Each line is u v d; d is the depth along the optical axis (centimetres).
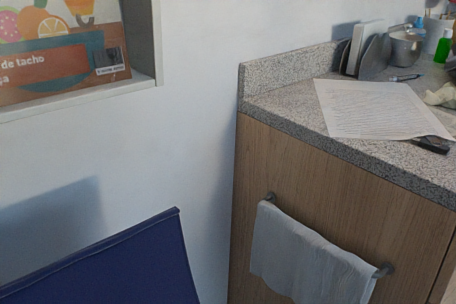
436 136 71.6
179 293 56.9
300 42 91.2
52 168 63.4
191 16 69.4
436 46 115.7
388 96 87.2
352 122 75.3
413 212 62.7
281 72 88.1
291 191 81.2
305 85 91.7
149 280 53.8
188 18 69.2
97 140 66.7
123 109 67.6
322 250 72.4
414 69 104.4
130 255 51.8
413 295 67.4
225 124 85.4
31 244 66.1
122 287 51.6
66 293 47.1
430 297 65.3
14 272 66.0
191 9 68.9
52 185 64.5
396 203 64.4
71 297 47.5
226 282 110.1
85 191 69.0
